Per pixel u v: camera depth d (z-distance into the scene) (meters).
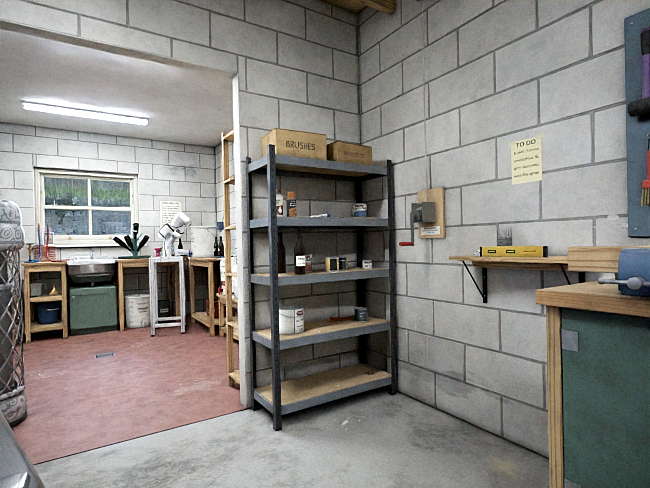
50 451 1.999
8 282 2.288
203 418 2.342
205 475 1.760
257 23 2.526
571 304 1.124
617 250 1.040
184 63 2.303
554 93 1.769
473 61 2.128
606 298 1.049
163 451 1.976
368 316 2.835
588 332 1.129
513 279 1.956
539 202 1.840
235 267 3.956
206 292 6.007
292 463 1.840
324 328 2.467
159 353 3.801
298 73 2.689
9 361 2.345
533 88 1.850
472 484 1.651
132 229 5.145
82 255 5.131
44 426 2.284
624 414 1.059
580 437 1.154
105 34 2.059
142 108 4.336
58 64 3.262
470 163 2.154
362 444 1.999
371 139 2.876
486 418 2.105
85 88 3.761
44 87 3.716
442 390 2.357
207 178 6.028
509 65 1.949
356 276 2.476
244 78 2.476
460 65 2.196
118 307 5.289
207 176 6.028
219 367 3.320
